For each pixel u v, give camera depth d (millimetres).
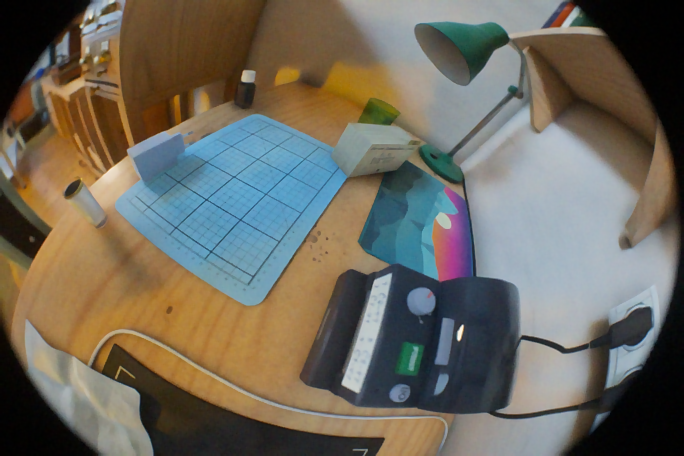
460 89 393
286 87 451
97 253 122
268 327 164
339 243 242
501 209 333
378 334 121
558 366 86
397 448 110
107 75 157
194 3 141
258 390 126
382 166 329
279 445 91
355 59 425
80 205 95
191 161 223
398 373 104
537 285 187
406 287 148
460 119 465
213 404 102
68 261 96
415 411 148
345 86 507
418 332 129
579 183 160
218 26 265
